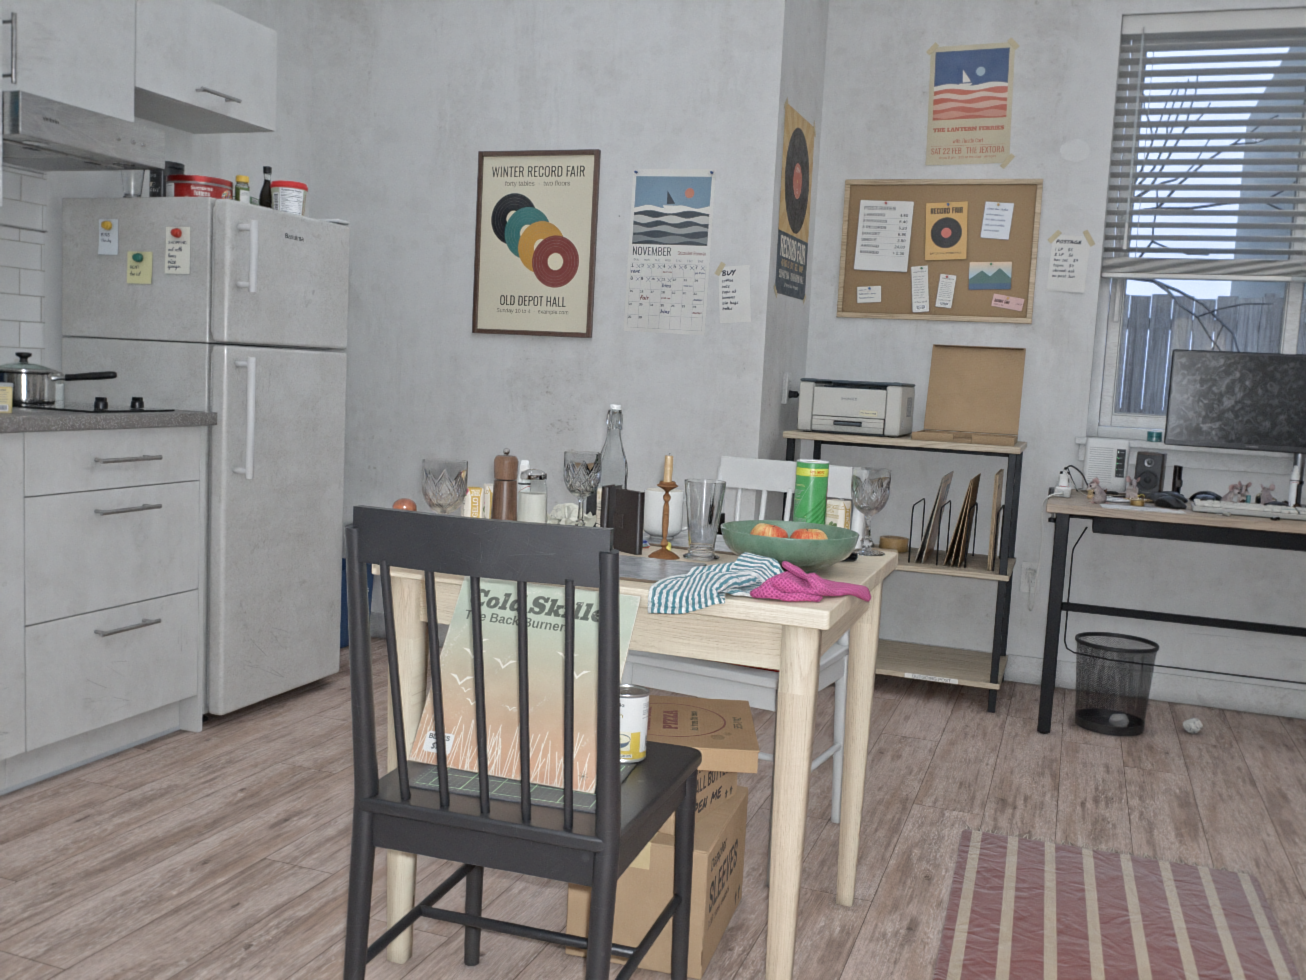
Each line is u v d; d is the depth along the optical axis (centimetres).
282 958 210.8
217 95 351.3
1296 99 401.1
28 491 272.0
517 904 237.1
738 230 398.1
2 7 284.7
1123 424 431.7
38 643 278.2
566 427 425.6
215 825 268.5
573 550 151.1
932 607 450.3
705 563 214.2
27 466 271.1
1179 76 412.9
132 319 335.4
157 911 225.8
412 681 204.6
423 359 443.4
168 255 328.9
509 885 245.7
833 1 444.8
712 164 399.3
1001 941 230.6
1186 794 323.9
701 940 210.3
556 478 428.5
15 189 329.8
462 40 427.5
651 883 212.0
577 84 413.7
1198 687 418.9
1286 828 301.4
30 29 292.7
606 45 408.9
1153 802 316.2
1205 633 418.0
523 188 423.0
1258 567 410.5
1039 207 424.1
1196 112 410.8
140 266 332.7
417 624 204.4
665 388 411.5
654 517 237.5
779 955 186.0
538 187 420.9
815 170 447.3
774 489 294.5
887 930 234.1
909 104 438.4
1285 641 409.4
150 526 309.2
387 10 437.0
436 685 161.5
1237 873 269.6
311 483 366.6
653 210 407.5
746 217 396.8
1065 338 426.3
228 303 324.5
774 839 184.4
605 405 419.7
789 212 414.1
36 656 278.0
